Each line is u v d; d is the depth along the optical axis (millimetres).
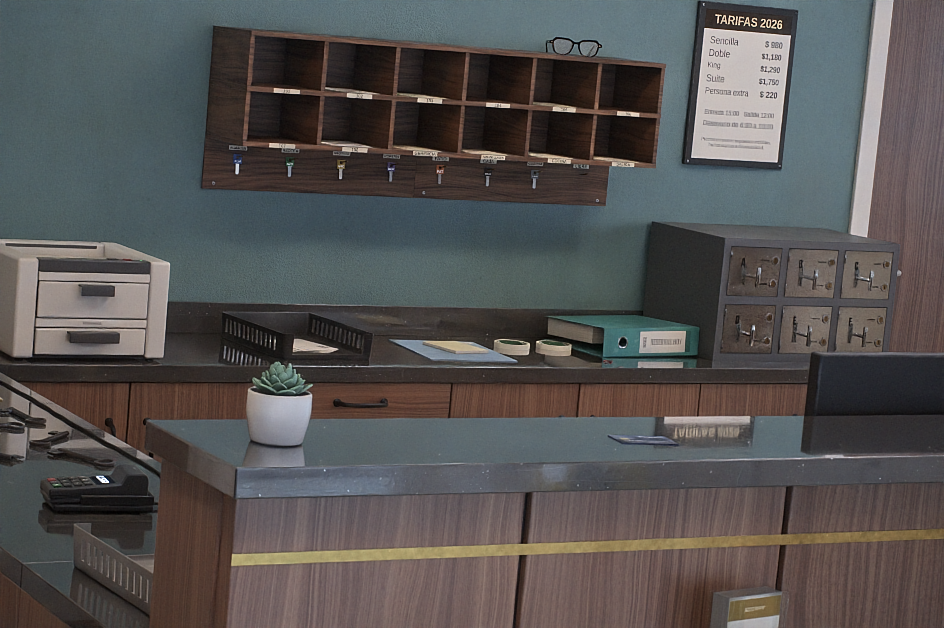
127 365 5568
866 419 3708
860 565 3467
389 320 6425
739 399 6440
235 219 6186
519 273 6621
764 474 3294
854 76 7068
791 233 6783
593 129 6382
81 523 3659
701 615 3343
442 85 6269
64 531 3877
